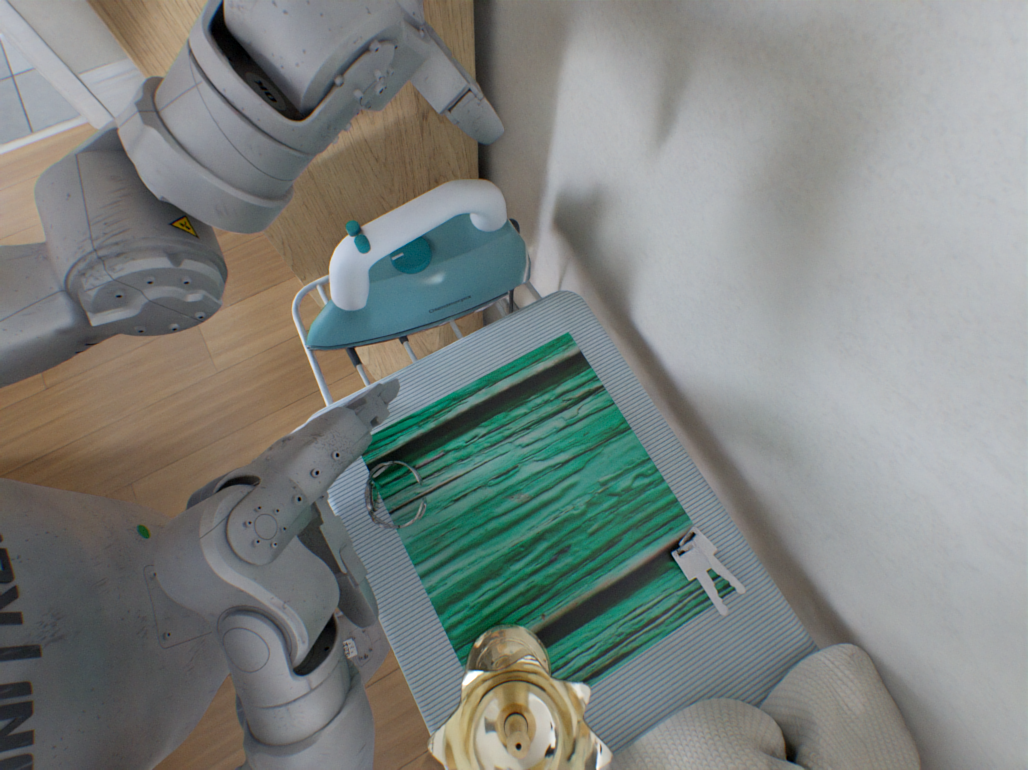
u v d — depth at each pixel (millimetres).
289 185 222
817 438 352
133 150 189
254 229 225
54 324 226
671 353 481
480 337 499
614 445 466
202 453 1300
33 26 1327
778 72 249
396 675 1152
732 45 265
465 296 491
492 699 292
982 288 213
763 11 241
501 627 411
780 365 350
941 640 337
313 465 301
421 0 213
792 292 309
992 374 226
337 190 573
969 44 180
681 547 421
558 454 462
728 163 306
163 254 207
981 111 185
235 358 1383
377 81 191
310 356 509
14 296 218
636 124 366
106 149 211
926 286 234
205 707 353
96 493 1265
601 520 445
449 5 447
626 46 337
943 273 224
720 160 310
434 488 451
